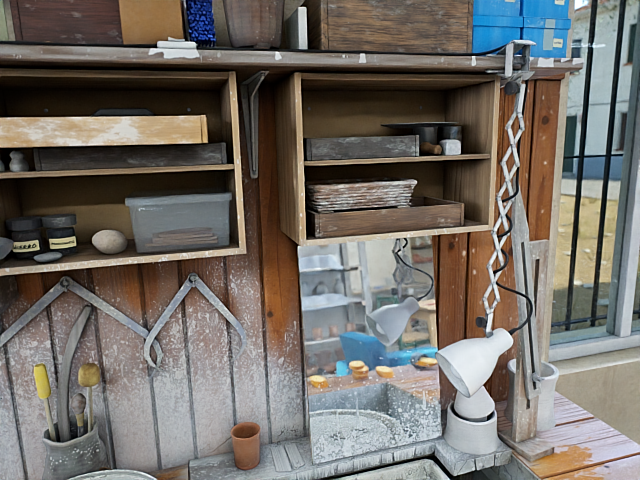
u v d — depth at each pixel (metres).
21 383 1.042
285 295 1.174
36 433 1.070
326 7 0.857
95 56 0.747
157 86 0.942
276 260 1.151
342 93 1.115
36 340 1.034
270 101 1.079
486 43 0.962
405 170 1.196
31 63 0.750
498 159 1.271
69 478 0.981
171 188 1.048
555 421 1.309
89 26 0.846
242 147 1.080
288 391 1.225
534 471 1.121
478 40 0.956
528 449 1.173
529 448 1.176
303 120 1.101
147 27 0.786
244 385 1.188
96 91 0.973
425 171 1.212
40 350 1.040
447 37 0.932
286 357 1.206
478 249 1.306
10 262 0.853
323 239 0.961
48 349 1.044
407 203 1.052
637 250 1.589
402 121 1.170
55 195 0.987
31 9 0.818
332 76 0.908
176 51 0.777
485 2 0.947
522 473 1.151
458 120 1.144
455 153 1.019
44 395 0.982
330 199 0.992
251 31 0.819
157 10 0.785
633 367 1.571
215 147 0.877
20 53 0.719
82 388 1.080
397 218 1.014
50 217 0.873
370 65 0.873
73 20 0.838
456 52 0.943
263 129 1.086
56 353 1.057
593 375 1.528
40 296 1.020
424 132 1.059
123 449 1.132
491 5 0.952
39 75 0.775
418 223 1.030
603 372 1.538
